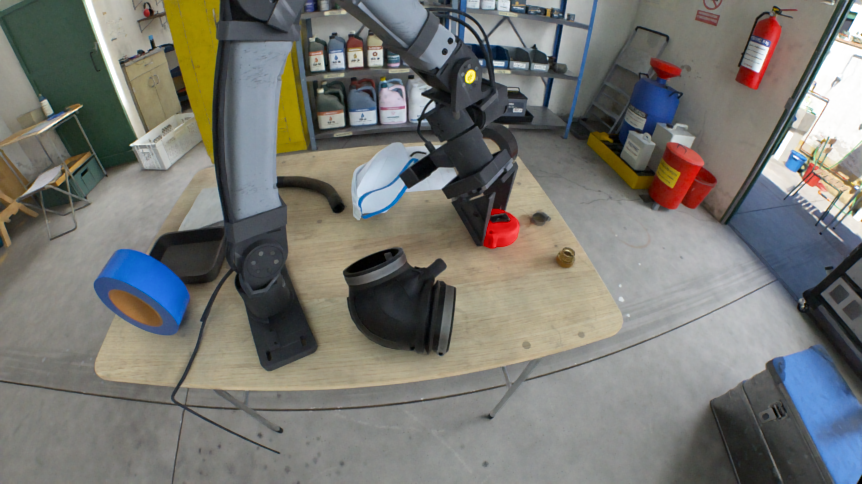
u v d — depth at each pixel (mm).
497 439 838
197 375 304
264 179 270
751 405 640
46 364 763
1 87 1244
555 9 1716
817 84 2290
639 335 1096
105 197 1731
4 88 1262
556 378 989
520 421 880
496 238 465
